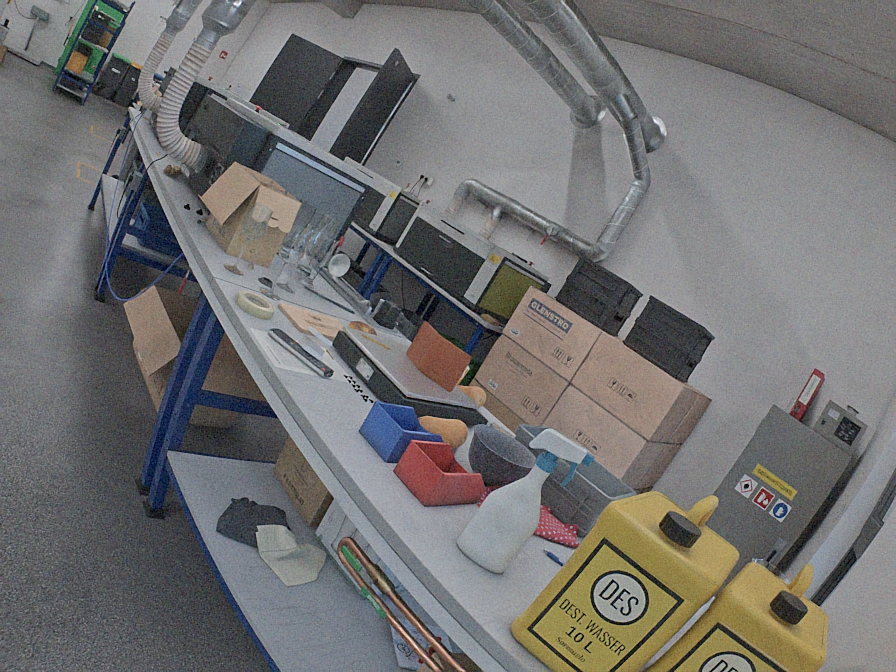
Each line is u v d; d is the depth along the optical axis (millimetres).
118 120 6971
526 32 3582
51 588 910
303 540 1431
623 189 4213
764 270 3446
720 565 638
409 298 5223
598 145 4438
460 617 702
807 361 3143
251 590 1103
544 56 3806
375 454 1014
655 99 4226
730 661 521
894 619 548
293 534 1358
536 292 3439
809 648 469
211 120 2016
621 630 608
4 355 1430
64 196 3061
